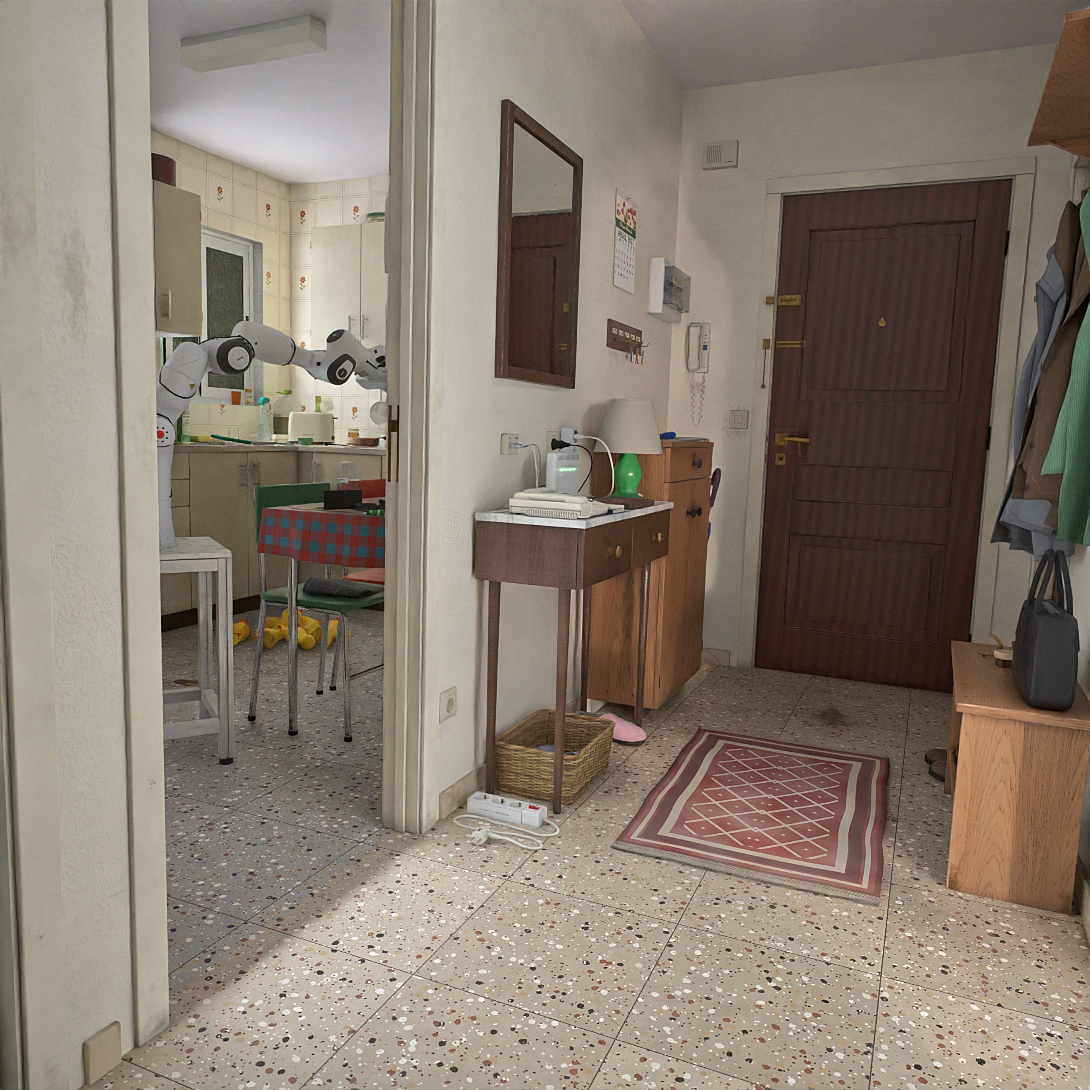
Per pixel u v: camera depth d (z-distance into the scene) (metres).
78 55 1.221
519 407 2.590
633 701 3.167
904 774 2.758
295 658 2.902
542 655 2.897
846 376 3.690
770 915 1.915
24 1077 1.271
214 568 2.570
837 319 3.683
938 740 3.086
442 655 2.288
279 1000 1.581
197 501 4.346
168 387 2.588
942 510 3.589
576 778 2.449
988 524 3.515
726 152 3.753
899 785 2.668
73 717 1.297
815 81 3.621
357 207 5.374
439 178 2.070
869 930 1.869
